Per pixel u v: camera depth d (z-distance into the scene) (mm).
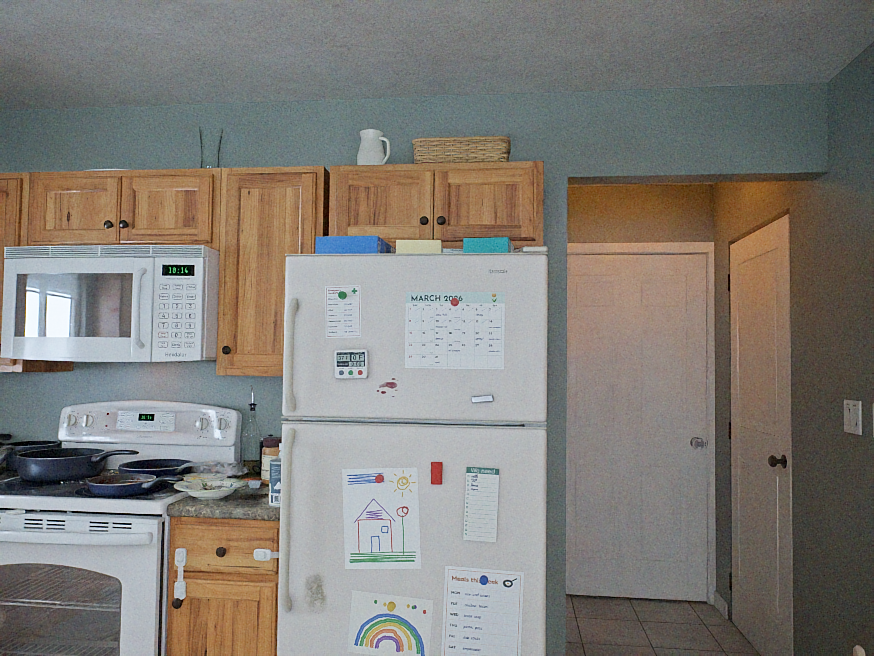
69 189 2525
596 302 4029
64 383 2843
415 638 1861
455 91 2663
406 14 2077
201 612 2088
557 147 2643
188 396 2776
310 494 1913
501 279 1876
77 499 2118
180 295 2344
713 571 3866
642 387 3976
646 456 3955
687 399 3941
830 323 2494
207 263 2381
